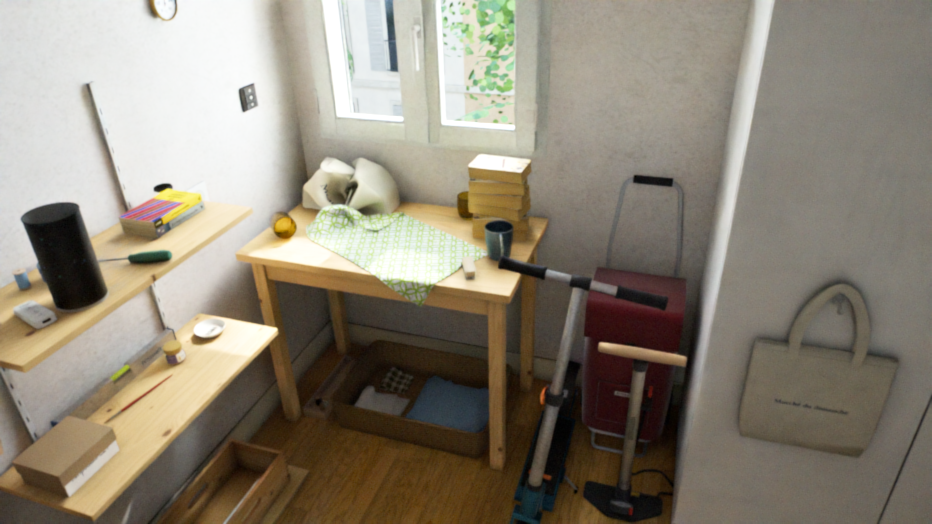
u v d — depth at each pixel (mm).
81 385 1637
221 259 2095
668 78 1925
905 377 1478
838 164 1310
